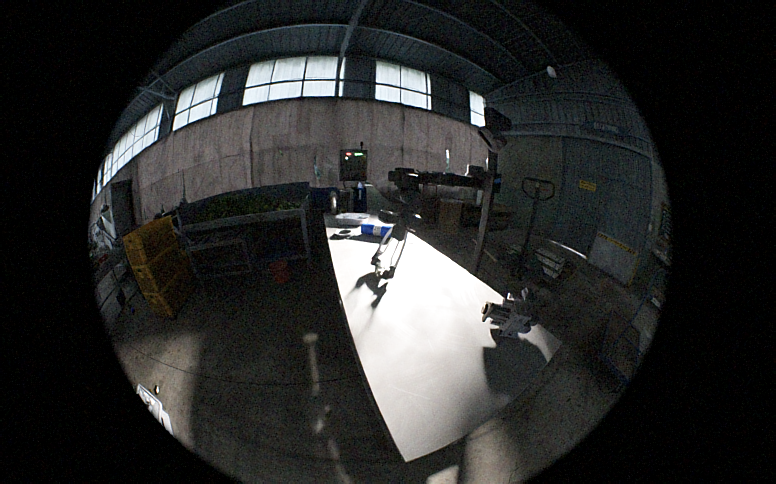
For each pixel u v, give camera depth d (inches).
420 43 82.53
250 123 93.69
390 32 68.10
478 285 20.93
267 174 114.63
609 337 14.31
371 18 52.76
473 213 134.32
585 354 20.09
